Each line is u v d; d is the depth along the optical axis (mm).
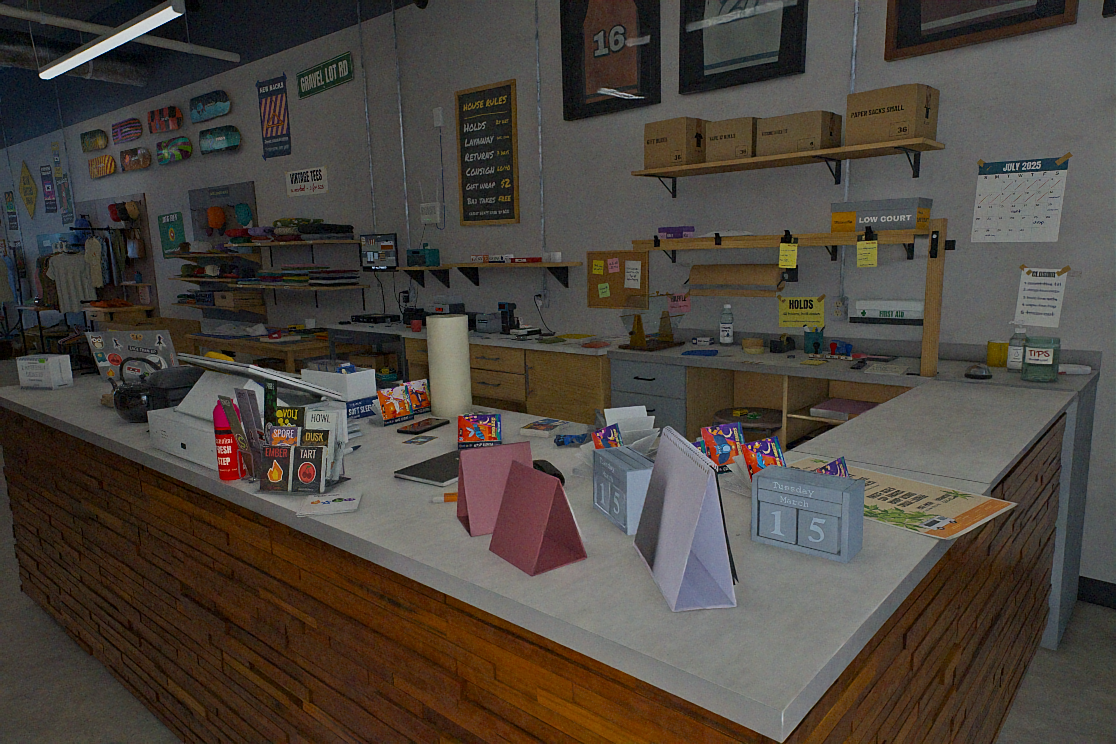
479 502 1290
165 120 7361
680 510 1044
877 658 1091
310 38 5691
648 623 969
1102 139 2654
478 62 4573
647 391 3500
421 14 4845
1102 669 2445
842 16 3152
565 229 4308
